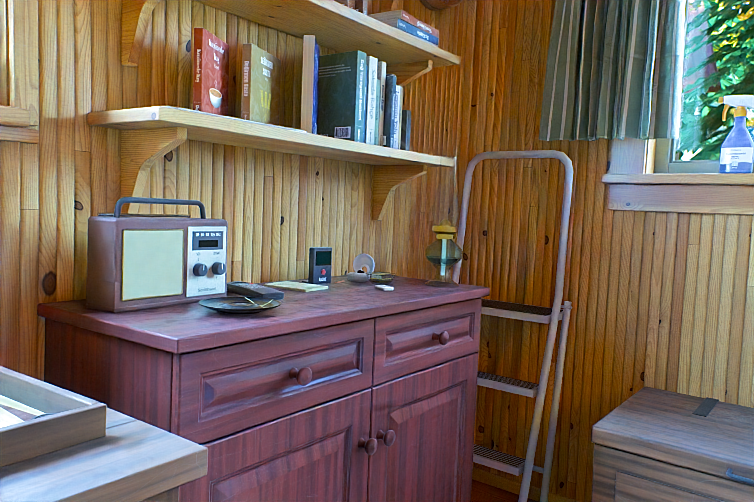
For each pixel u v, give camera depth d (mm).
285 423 1131
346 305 1288
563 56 2002
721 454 1385
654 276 1973
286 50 1622
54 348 1159
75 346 1115
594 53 1935
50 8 1150
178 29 1368
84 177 1220
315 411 1194
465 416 1687
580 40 2022
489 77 2291
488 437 2336
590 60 1983
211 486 1010
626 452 1491
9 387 789
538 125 2184
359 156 1641
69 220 1204
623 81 1920
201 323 1035
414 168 1851
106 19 1235
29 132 1118
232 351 1018
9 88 1104
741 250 1833
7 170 1112
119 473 602
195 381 964
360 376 1299
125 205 1266
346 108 1601
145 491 613
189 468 653
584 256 2101
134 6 1224
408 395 1452
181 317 1080
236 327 1014
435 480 1585
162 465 627
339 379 1246
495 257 2296
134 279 1117
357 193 1895
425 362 1502
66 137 1188
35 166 1148
